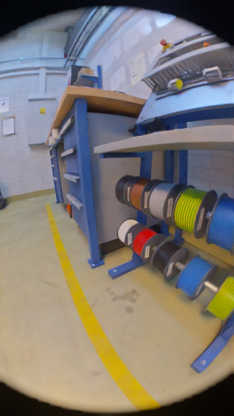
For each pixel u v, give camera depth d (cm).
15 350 28.3
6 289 56.5
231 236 19.0
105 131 62.6
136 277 66.9
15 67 140.5
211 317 38.5
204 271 28.3
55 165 156.9
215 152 61.7
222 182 62.6
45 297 55.4
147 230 49.6
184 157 67.2
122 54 91.7
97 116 58.3
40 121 201.6
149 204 37.4
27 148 221.7
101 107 61.5
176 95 34.3
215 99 22.4
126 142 31.1
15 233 116.0
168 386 17.9
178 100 33.0
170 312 45.8
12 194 232.0
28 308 48.3
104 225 78.5
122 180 50.7
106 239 82.1
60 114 64.8
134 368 26.7
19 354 27.2
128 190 47.4
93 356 31.5
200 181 75.1
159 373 23.4
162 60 33.7
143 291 58.2
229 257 64.1
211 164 66.0
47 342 34.9
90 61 146.8
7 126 187.3
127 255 84.4
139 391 18.1
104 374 25.1
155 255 40.3
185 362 24.8
